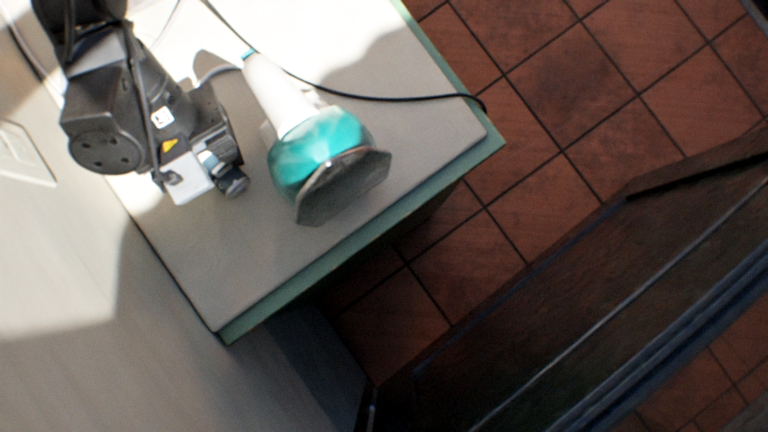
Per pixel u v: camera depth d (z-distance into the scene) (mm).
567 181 1596
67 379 404
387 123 728
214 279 719
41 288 448
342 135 476
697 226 817
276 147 499
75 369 421
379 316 1581
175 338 619
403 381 1359
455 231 1594
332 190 541
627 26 1624
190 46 740
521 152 1605
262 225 722
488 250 1587
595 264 1056
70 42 398
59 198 582
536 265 1456
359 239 730
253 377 758
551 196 1594
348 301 1586
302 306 1386
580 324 814
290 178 496
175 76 738
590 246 1224
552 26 1628
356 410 1180
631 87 1615
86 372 431
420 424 931
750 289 576
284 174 498
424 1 1641
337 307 1586
